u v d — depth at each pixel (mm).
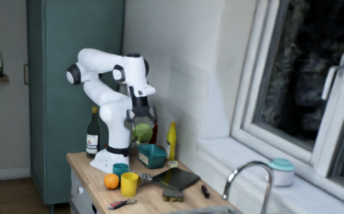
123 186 2083
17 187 4060
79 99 3248
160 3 2610
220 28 2089
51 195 3511
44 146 3317
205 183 2274
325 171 1805
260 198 1905
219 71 2181
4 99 3880
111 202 2041
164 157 2386
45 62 3068
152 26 2730
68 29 3016
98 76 2409
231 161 2051
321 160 1818
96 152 2491
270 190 1730
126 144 2296
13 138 4055
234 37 2130
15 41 3712
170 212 1977
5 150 4078
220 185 2159
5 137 4026
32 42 3376
